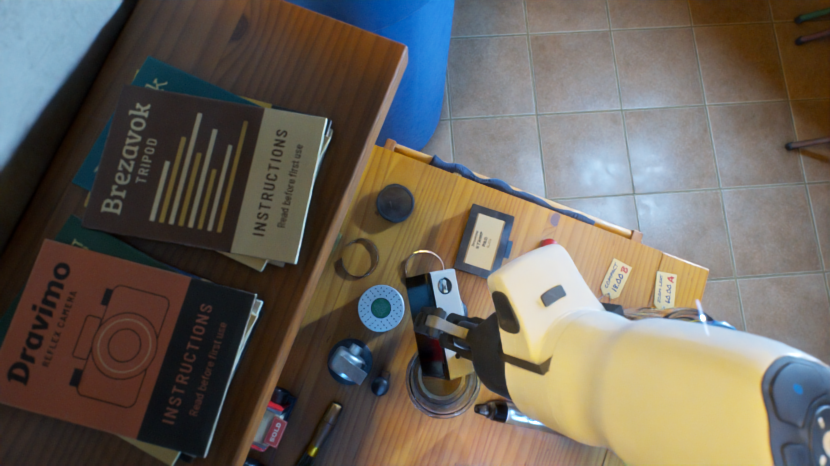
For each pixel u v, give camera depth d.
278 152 0.318
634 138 1.586
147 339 0.295
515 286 0.310
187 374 0.292
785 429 0.188
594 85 1.614
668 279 0.716
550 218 0.729
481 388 0.684
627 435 0.238
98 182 0.311
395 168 0.736
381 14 0.700
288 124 0.321
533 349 0.300
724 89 1.625
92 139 0.328
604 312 0.306
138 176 0.312
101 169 0.313
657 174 1.567
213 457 0.296
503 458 0.669
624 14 1.663
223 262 0.316
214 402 0.290
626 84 1.618
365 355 0.681
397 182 0.732
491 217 0.710
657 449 0.224
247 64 0.341
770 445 0.186
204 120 0.320
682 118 1.603
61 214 0.319
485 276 0.695
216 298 0.301
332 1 0.641
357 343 0.685
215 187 0.313
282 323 0.311
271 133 0.320
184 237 0.307
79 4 0.307
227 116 0.321
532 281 0.315
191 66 0.339
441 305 0.482
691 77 1.629
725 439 0.196
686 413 0.210
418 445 0.669
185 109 0.321
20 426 0.296
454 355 0.480
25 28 0.279
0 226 0.309
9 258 0.313
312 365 0.683
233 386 0.303
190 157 0.316
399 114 1.128
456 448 0.669
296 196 0.313
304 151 0.318
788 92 1.630
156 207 0.309
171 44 0.342
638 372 0.236
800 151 1.594
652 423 0.224
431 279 0.482
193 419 0.288
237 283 0.314
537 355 0.300
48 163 0.327
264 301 0.313
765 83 1.633
